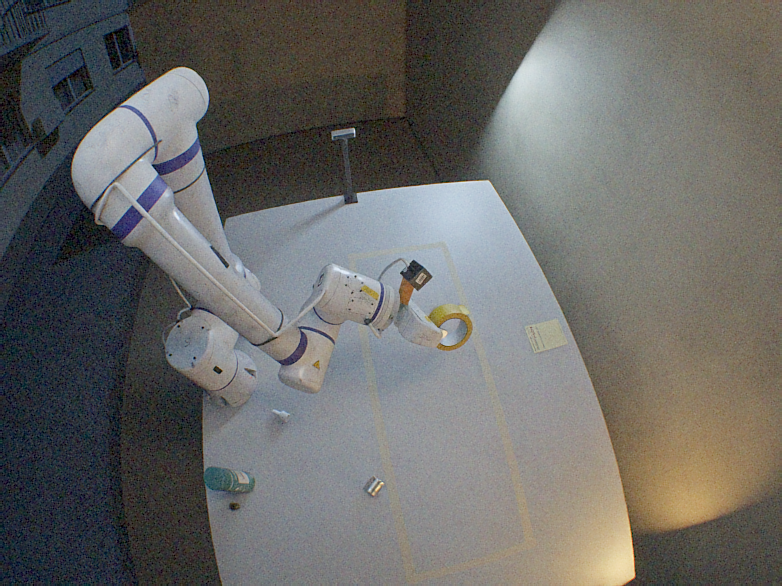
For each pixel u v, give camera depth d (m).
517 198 1.585
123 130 0.278
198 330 0.729
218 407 0.887
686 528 0.440
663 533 0.544
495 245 1.246
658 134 0.599
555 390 0.901
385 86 3.216
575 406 0.864
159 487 1.346
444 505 0.728
